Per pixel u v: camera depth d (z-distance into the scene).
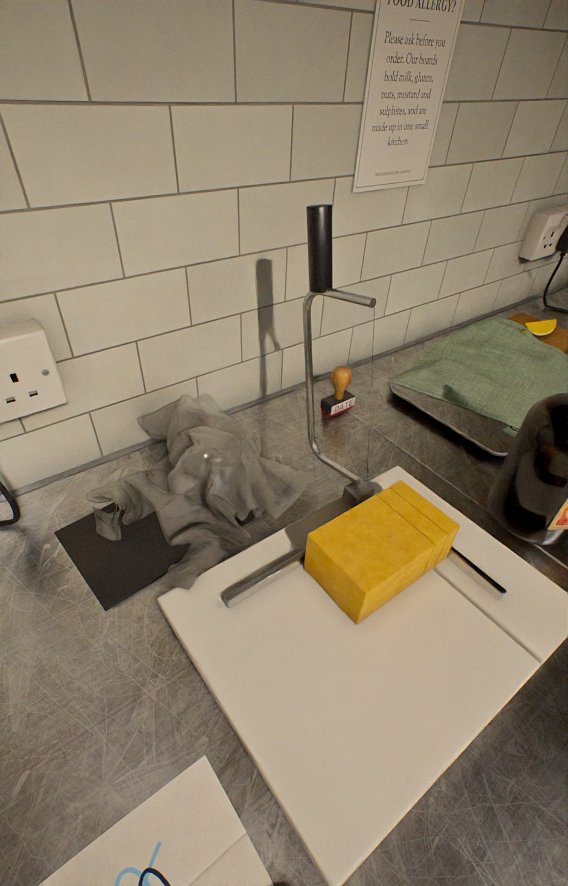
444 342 0.885
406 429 0.687
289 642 0.407
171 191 0.477
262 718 0.358
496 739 0.373
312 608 0.433
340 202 0.614
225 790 0.340
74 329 0.496
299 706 0.366
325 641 0.409
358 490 0.523
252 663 0.391
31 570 0.477
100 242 0.464
